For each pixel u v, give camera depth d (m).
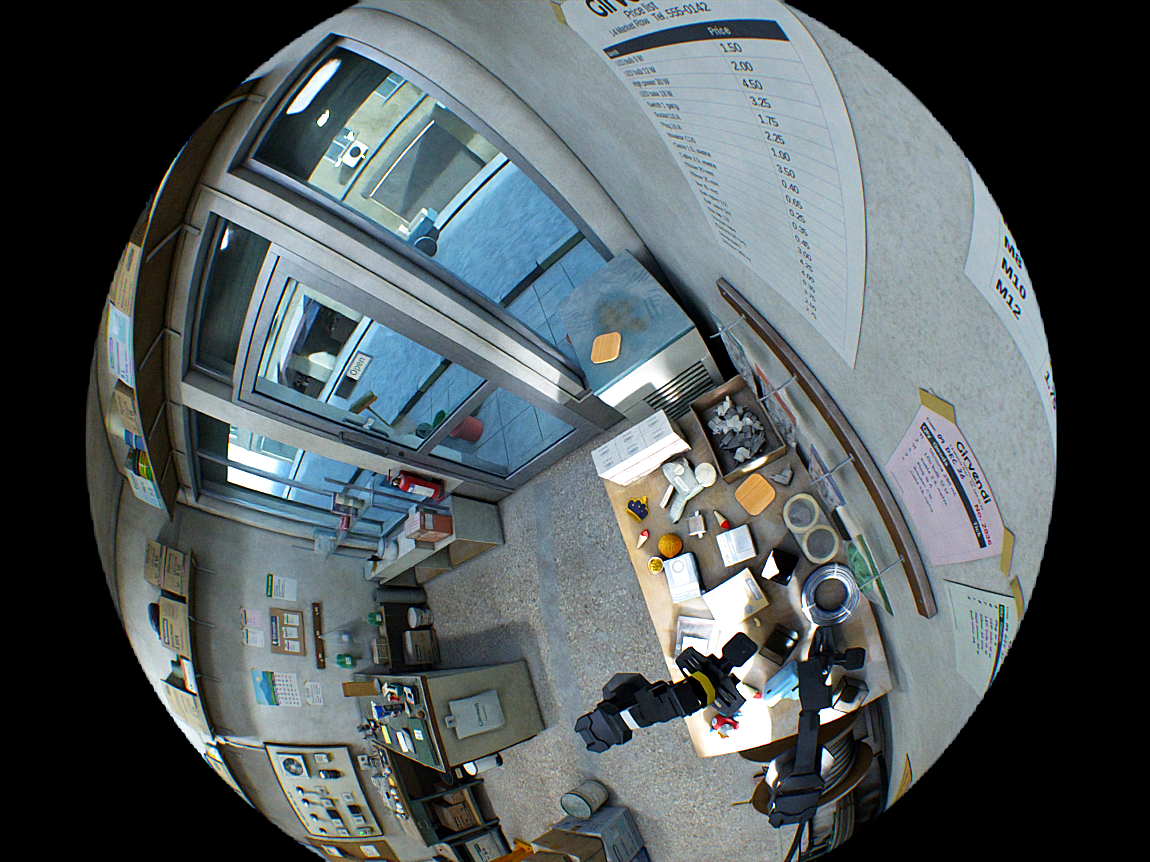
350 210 0.797
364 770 1.388
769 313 0.438
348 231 0.803
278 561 2.014
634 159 0.435
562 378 1.694
